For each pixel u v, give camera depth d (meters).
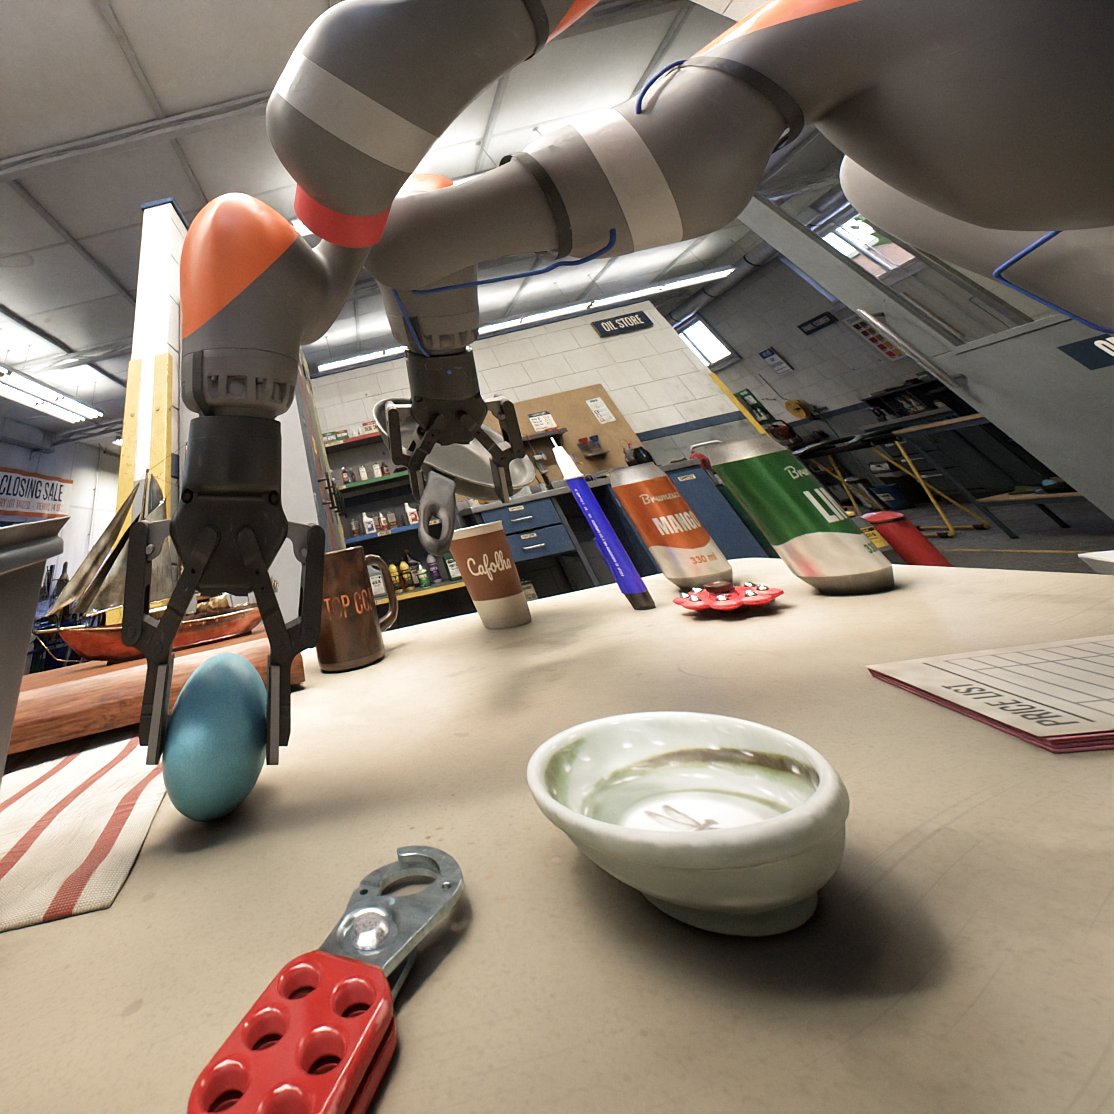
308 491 1.267
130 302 5.234
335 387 4.444
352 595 0.461
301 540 0.280
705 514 2.880
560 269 6.775
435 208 0.386
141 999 0.132
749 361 7.399
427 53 0.256
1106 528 3.037
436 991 0.116
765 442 0.399
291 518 1.231
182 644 0.446
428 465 0.465
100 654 0.439
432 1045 0.104
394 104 0.261
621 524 3.016
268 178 4.039
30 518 7.631
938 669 0.204
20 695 0.378
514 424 0.431
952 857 0.121
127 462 1.312
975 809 0.134
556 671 0.313
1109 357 1.143
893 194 0.493
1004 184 0.244
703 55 0.338
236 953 0.140
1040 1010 0.087
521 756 0.216
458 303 0.421
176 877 0.183
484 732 0.248
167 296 1.707
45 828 0.246
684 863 0.110
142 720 0.227
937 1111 0.078
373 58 0.258
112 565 0.495
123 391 7.657
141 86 3.078
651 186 0.321
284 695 0.236
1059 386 1.226
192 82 3.123
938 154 0.260
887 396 5.658
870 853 0.127
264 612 0.249
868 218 0.531
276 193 4.224
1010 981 0.093
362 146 0.272
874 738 0.175
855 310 1.630
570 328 4.389
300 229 3.910
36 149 3.340
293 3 2.802
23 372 5.448
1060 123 0.225
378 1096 0.097
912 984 0.096
